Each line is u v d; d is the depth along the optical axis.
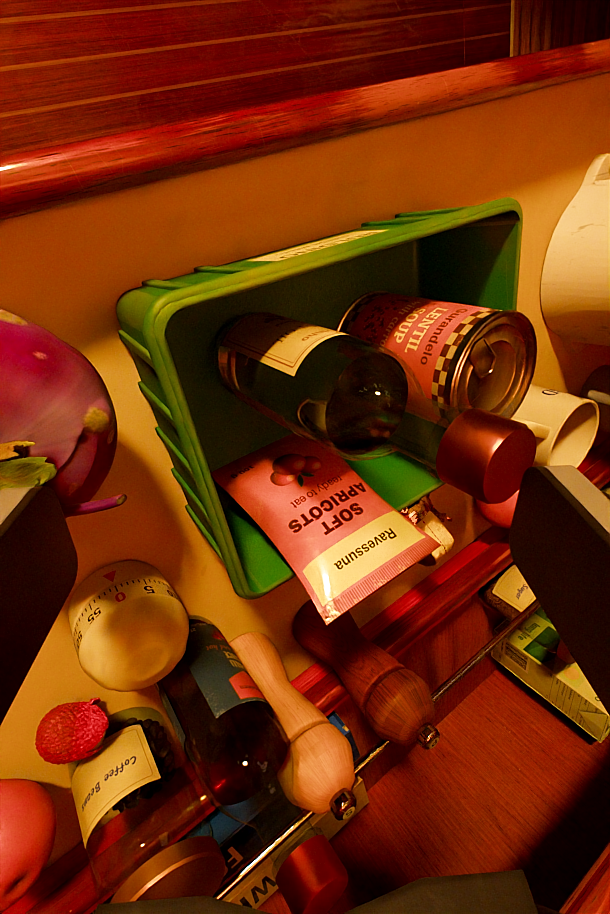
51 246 0.228
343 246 0.223
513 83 0.299
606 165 0.429
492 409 0.294
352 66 1.178
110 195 0.233
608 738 0.626
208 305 0.277
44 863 0.295
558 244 0.434
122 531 0.304
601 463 0.613
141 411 0.282
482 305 0.327
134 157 0.200
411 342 0.282
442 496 0.496
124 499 0.158
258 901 0.457
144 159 0.202
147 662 0.272
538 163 0.394
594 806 0.571
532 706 0.676
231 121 0.217
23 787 0.303
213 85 1.024
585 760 0.611
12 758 0.320
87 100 0.914
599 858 0.308
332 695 0.432
